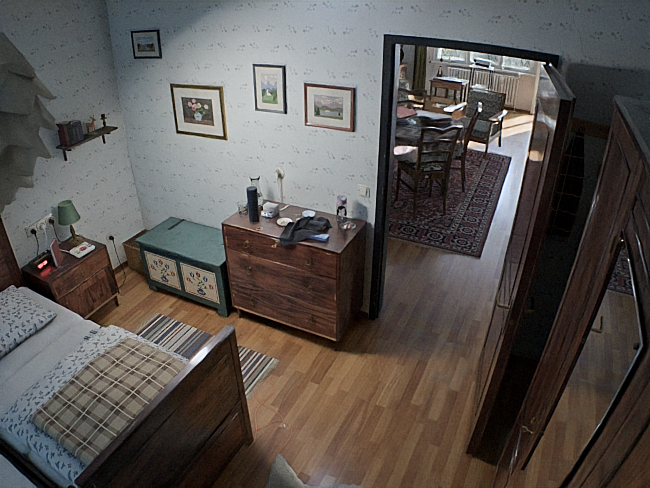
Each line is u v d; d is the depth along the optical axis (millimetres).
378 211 3039
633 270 816
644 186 836
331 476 2399
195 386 1937
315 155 3056
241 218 3145
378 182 2935
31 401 1955
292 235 2923
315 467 2449
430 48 9153
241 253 3149
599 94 2105
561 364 1338
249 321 3512
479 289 3848
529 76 8536
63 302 3082
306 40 2680
